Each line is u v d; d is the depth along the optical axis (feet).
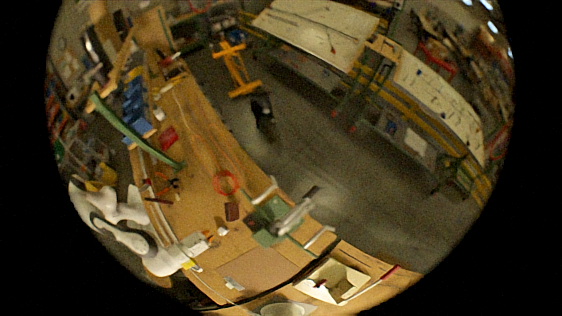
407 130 4.770
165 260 0.358
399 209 2.973
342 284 0.505
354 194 3.813
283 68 8.264
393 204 3.201
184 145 2.255
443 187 2.752
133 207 1.204
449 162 3.490
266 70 8.134
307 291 0.532
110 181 2.570
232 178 1.938
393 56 3.152
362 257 0.904
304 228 1.433
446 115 2.206
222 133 2.492
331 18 5.257
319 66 7.561
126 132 0.974
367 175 4.231
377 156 4.698
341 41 4.772
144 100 1.494
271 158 4.887
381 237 2.386
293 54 8.277
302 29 5.568
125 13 5.233
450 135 3.461
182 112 2.757
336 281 0.611
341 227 3.042
